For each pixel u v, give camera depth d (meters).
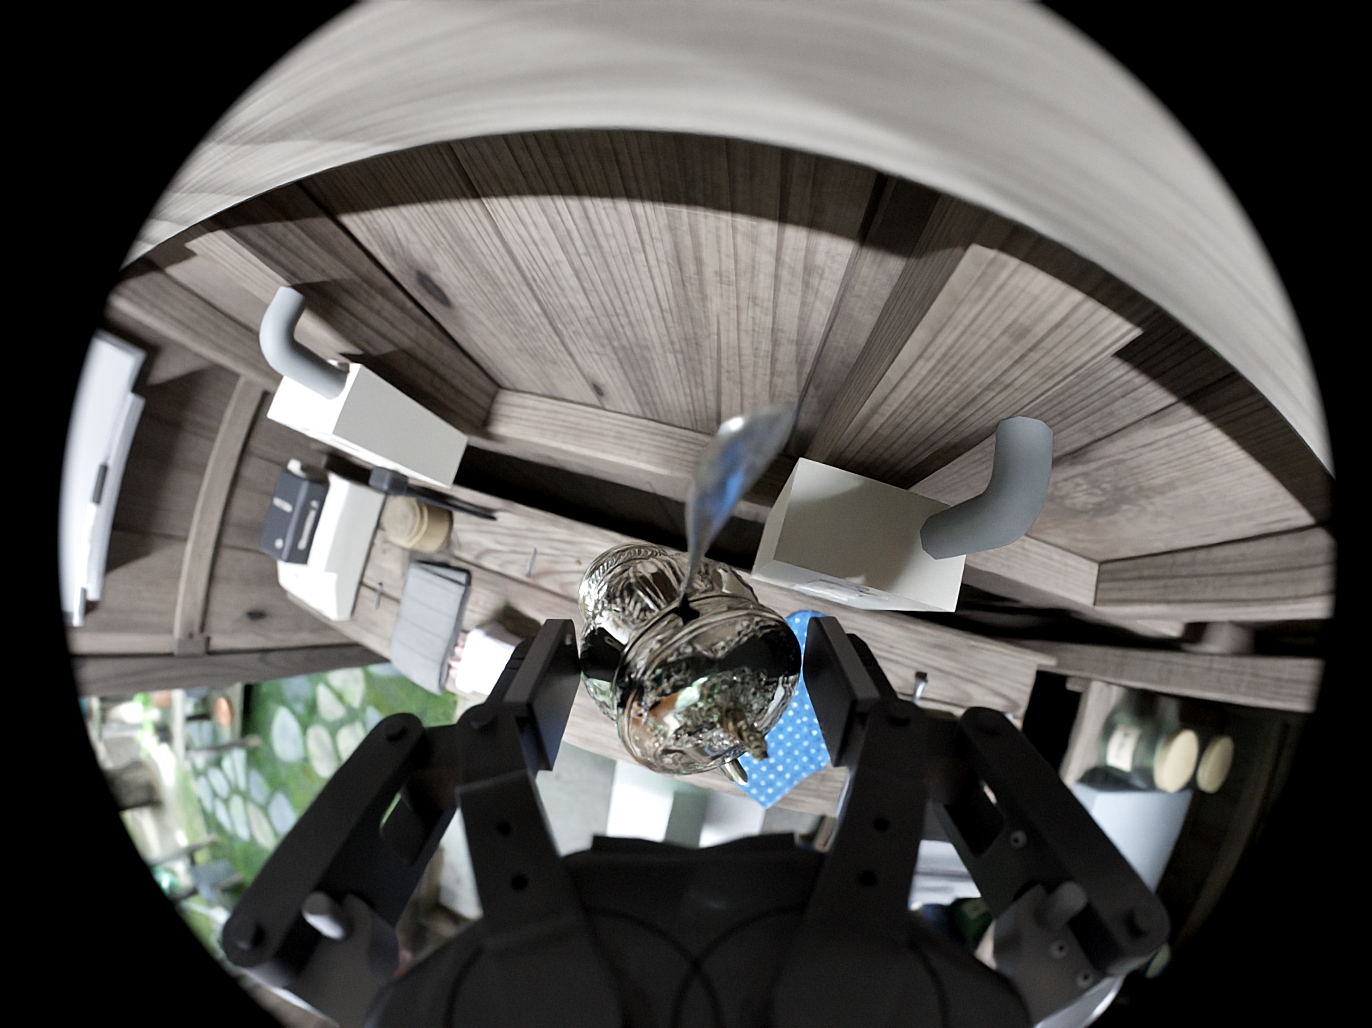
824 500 0.159
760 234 0.125
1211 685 0.215
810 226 0.115
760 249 0.132
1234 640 0.268
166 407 0.280
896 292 0.121
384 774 0.060
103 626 0.222
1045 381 0.085
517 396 0.340
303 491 0.415
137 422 0.244
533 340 0.248
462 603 0.498
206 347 0.249
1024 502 0.100
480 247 0.161
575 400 0.338
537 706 0.086
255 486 0.457
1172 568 0.208
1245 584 0.140
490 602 0.506
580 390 0.314
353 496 0.465
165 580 0.321
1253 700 0.165
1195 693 0.232
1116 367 0.112
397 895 0.053
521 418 0.337
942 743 0.075
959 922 0.614
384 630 0.508
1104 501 0.203
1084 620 0.552
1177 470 0.139
